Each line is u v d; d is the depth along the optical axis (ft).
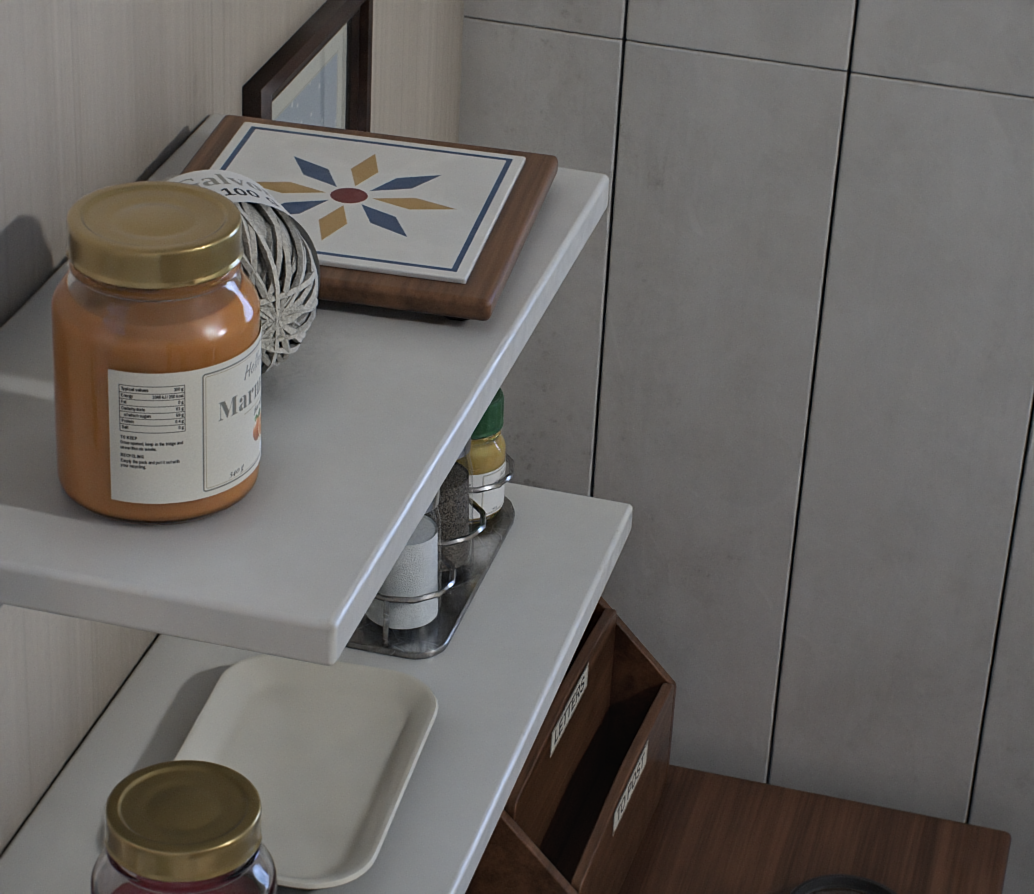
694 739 6.355
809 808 6.193
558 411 6.041
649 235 5.785
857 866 6.017
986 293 5.651
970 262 5.628
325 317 3.636
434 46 5.477
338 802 4.005
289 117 4.593
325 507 3.206
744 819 6.144
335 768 4.077
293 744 4.125
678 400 5.951
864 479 5.925
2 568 3.068
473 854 3.960
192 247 3.006
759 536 6.058
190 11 4.078
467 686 4.316
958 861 6.053
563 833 5.923
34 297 3.641
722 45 5.547
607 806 5.648
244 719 4.175
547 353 5.980
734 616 6.171
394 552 3.191
